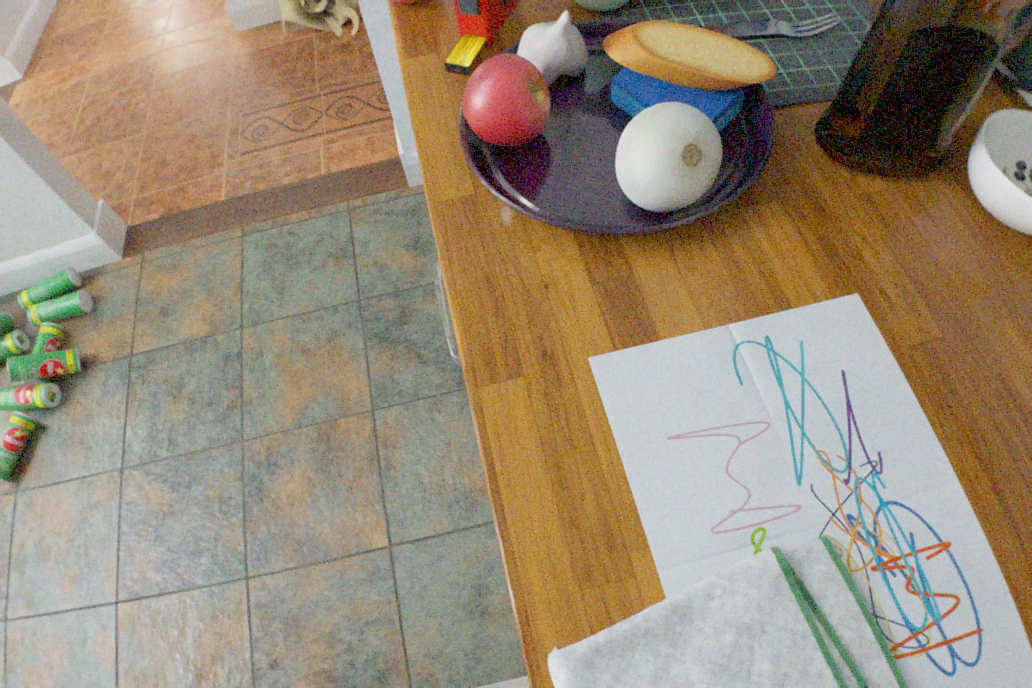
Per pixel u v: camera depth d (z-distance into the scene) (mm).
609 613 331
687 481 363
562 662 310
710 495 357
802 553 332
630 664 309
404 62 579
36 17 2413
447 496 1286
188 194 1798
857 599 317
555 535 354
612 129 504
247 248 1668
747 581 324
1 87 2272
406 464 1328
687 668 306
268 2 2143
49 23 2487
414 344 1473
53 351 1519
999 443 354
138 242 1719
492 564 1212
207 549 1271
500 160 499
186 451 1386
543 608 336
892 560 329
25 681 1149
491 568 1208
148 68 2166
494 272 449
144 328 1569
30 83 2244
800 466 360
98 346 1555
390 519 1272
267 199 1748
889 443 361
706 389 390
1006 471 345
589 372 403
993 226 433
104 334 1573
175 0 2404
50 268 1647
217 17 2286
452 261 457
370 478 1319
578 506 361
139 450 1397
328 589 1213
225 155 1867
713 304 420
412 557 1231
